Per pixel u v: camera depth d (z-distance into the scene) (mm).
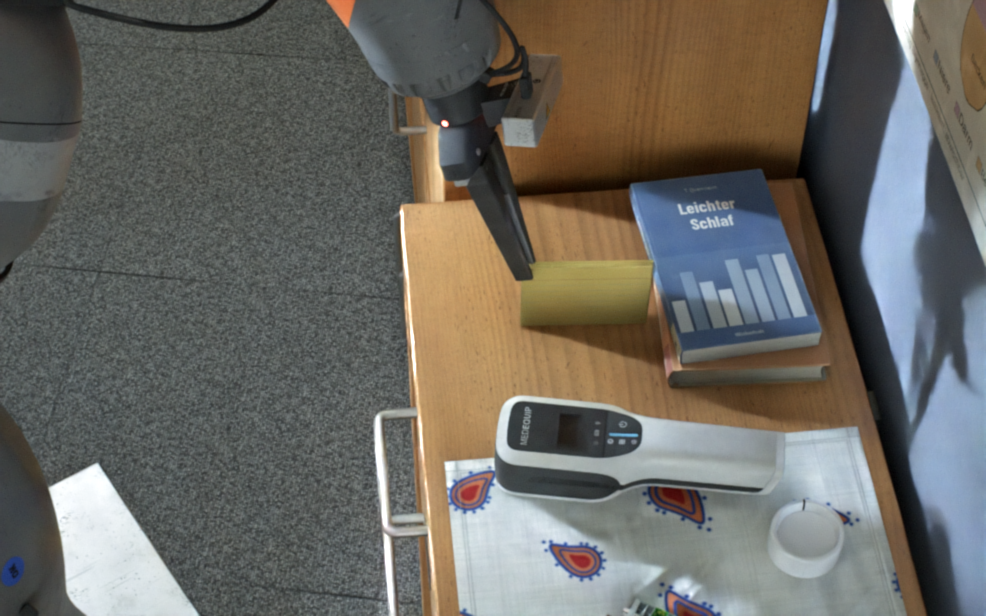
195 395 2397
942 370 1267
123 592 1331
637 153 1550
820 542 1293
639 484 1310
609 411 1321
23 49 855
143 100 2785
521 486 1319
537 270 1397
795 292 1422
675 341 1397
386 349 2453
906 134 1313
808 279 1454
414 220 1527
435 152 1772
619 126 1522
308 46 2869
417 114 2272
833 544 1291
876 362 1444
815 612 1271
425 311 1460
